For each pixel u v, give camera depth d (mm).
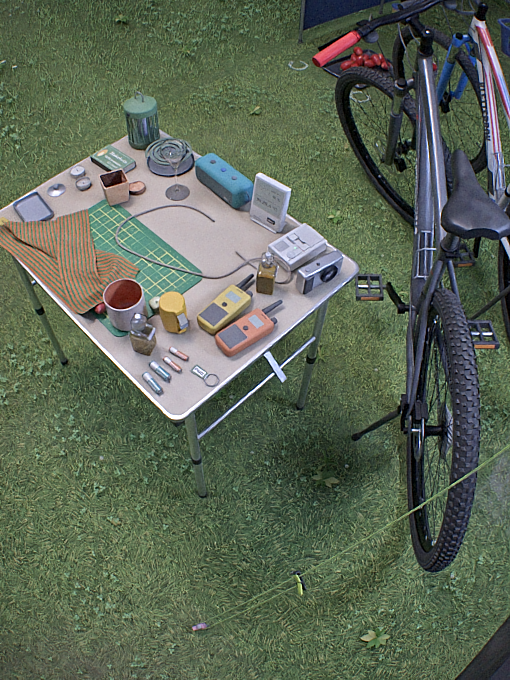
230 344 1109
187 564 1547
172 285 1220
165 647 1404
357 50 2971
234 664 1381
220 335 1121
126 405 1828
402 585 1512
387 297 2095
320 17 3170
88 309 1174
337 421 1812
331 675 1360
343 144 2600
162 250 1275
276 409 1833
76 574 1513
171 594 1495
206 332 1158
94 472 1696
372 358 1946
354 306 2068
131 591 1494
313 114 2733
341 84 2008
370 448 1761
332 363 1932
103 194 1381
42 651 1363
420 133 1520
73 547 1559
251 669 1373
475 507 1644
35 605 1447
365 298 1838
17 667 1318
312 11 3079
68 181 1410
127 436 1768
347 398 1859
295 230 1280
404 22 1341
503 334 2013
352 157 2547
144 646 1402
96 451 1735
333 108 2771
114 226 1315
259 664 1382
